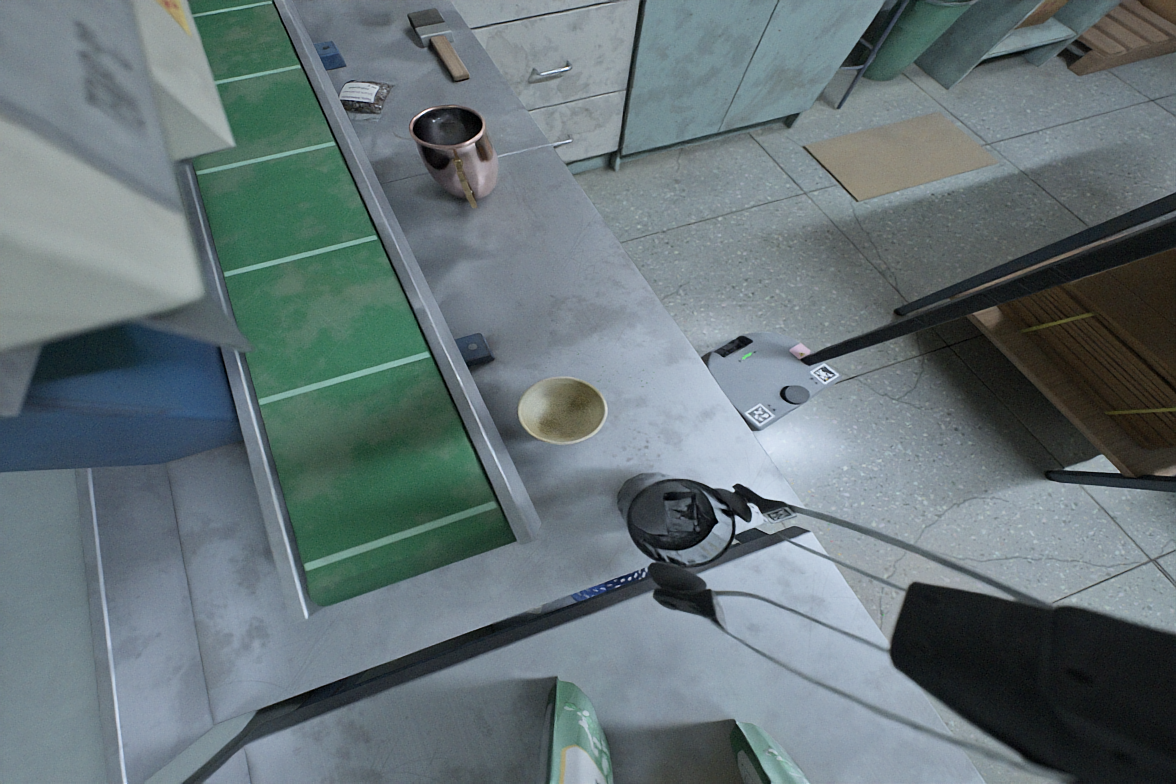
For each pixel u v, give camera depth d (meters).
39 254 0.071
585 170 1.419
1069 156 1.462
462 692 0.317
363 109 0.509
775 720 0.312
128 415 0.217
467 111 0.392
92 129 0.086
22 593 0.247
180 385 0.252
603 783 0.242
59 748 0.230
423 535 0.245
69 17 0.098
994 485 1.053
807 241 1.324
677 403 0.381
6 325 0.085
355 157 0.347
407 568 0.241
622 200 1.380
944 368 1.169
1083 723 0.092
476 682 0.319
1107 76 1.615
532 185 0.473
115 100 0.098
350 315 0.298
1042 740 0.107
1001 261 1.300
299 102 0.376
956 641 0.133
